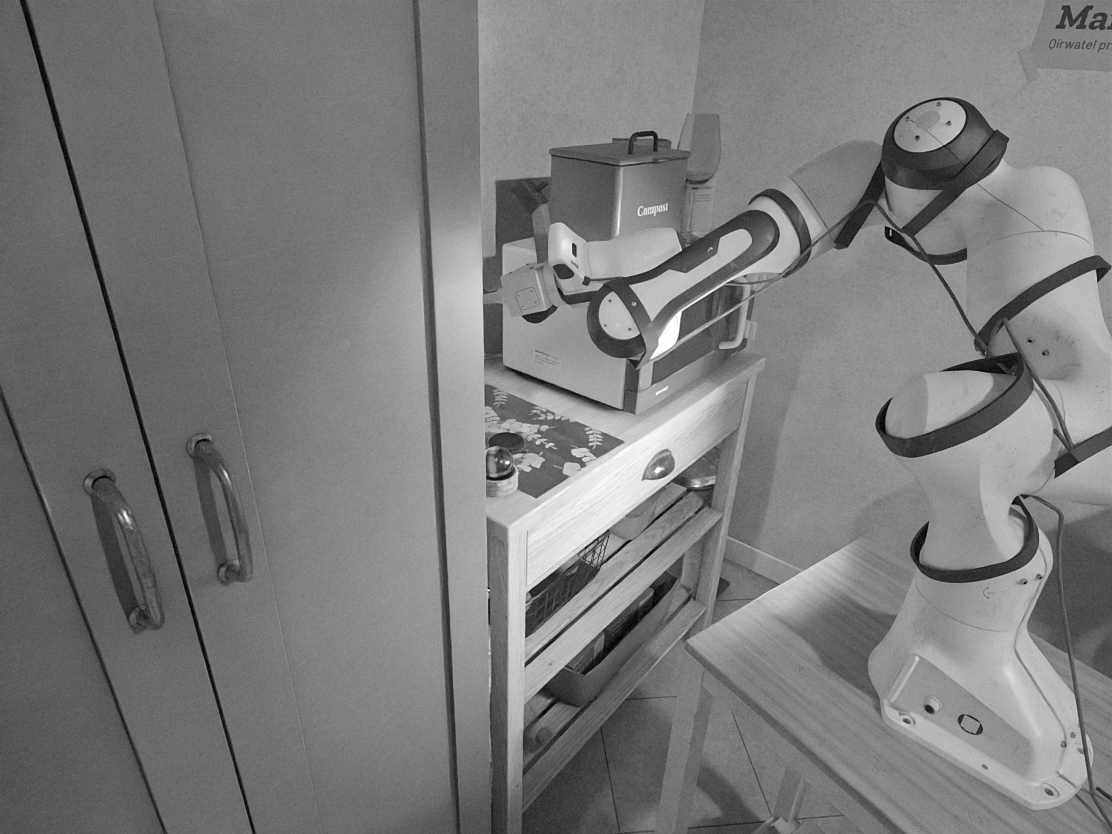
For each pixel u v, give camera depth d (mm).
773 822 1334
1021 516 696
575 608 1371
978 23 1388
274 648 683
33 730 531
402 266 666
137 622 555
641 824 1459
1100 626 1623
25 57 397
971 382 634
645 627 1640
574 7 1365
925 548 736
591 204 1168
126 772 607
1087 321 636
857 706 778
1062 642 1689
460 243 705
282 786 755
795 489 2011
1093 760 729
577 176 1170
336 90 557
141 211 468
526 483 1035
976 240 728
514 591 1024
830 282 1745
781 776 1570
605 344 868
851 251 1688
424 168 645
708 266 837
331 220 591
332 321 624
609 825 1455
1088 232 681
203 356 533
